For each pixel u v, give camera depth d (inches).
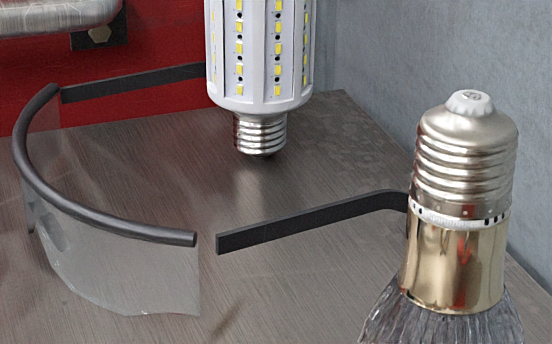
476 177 10.37
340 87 24.58
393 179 19.58
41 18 20.74
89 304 16.08
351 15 23.29
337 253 17.37
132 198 18.89
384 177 19.64
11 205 18.64
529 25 16.61
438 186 10.55
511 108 17.52
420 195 10.79
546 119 16.58
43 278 16.67
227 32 18.43
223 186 19.30
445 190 10.53
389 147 20.70
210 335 15.43
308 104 22.41
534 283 16.66
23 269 16.89
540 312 15.98
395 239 17.76
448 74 19.43
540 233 17.28
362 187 19.30
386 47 21.82
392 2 21.20
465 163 10.31
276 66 18.58
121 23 23.12
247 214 18.44
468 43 18.54
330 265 17.06
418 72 20.59
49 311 15.91
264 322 15.71
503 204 10.71
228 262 17.11
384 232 17.95
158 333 15.46
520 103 17.23
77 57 23.28
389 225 18.15
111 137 20.99
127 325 15.62
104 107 24.07
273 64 18.58
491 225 10.72
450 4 18.93
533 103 16.86
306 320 15.76
